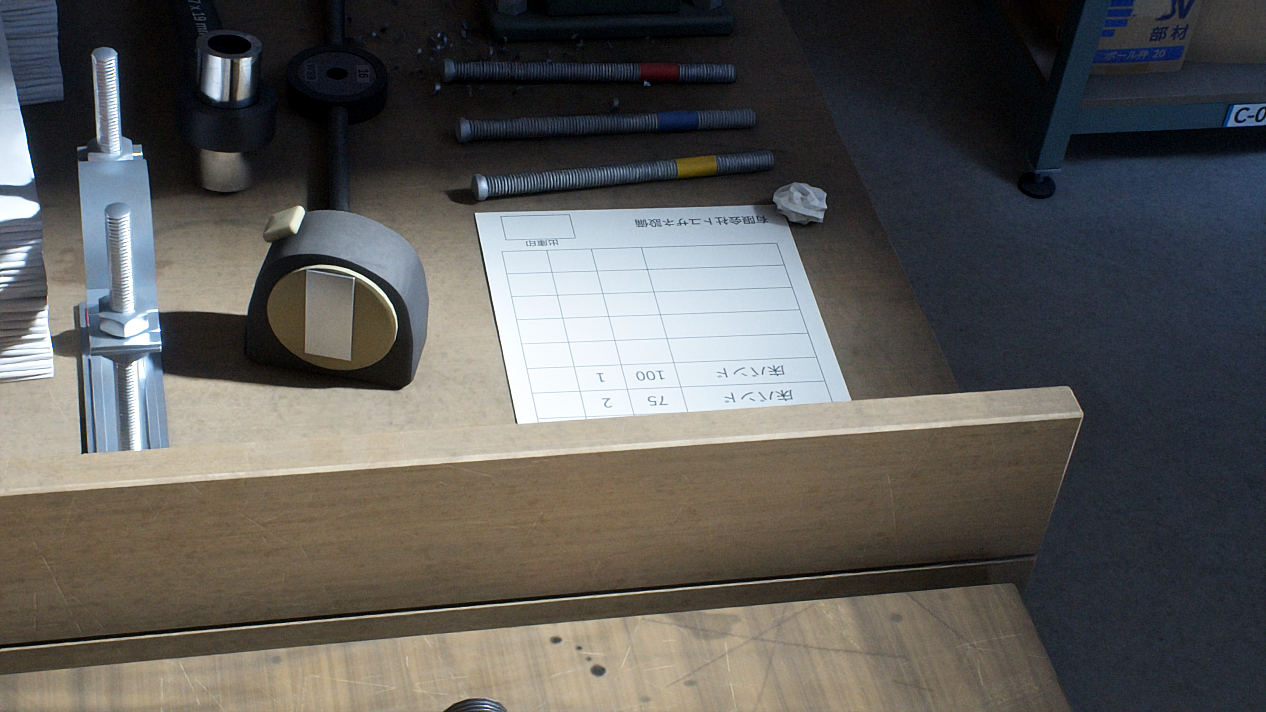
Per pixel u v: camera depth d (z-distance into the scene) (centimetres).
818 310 104.7
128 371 85.7
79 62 112.9
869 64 274.5
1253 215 259.8
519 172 110.2
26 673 83.0
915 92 271.1
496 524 86.4
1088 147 266.4
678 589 91.2
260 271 94.9
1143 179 262.8
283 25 117.2
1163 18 250.5
